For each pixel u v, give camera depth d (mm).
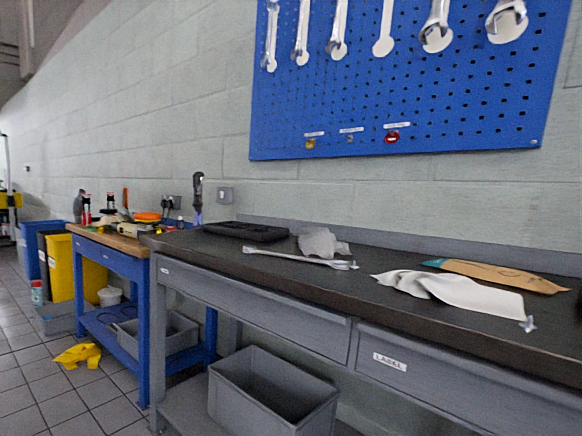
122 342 1804
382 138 1058
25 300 2902
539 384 449
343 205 1209
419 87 990
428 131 959
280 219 1416
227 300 962
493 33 793
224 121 1645
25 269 3527
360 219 1165
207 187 1794
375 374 644
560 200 789
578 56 747
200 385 1494
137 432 1412
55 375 1812
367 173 1132
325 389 1180
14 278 3522
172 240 1185
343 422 1290
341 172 1202
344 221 1211
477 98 868
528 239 839
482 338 486
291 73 1293
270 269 819
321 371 1346
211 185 1767
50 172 4092
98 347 2117
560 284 722
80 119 3146
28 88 4531
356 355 672
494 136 849
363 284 709
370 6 1049
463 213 936
